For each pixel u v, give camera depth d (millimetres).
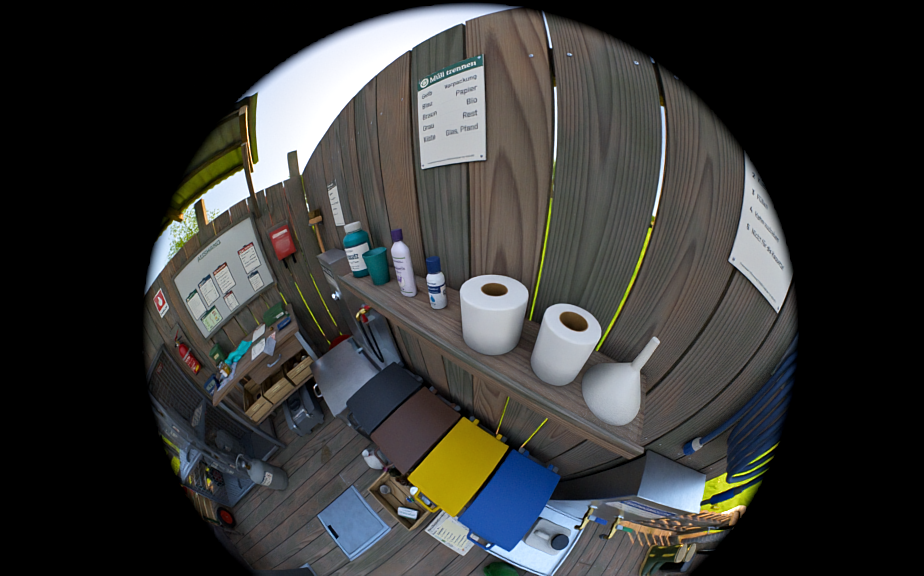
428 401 897
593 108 96
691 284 145
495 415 797
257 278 877
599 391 231
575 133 140
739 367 95
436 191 339
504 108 159
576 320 252
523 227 286
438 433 770
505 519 487
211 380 546
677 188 96
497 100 151
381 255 467
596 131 120
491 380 288
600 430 197
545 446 685
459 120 202
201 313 440
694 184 72
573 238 245
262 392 890
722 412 133
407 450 707
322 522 650
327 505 776
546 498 533
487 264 380
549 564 523
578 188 193
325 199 711
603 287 255
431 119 220
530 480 602
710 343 145
